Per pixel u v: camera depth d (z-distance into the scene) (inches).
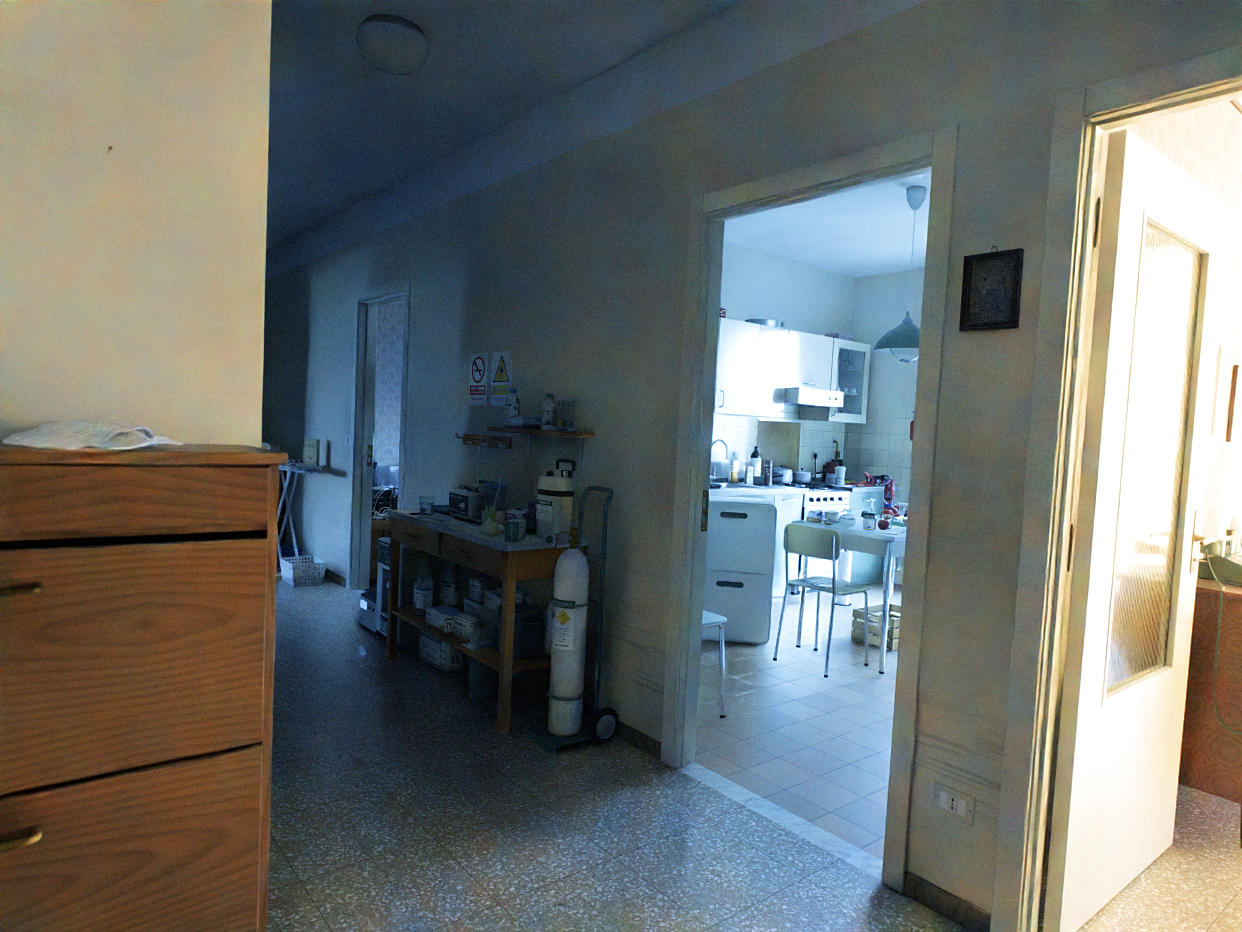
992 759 80.63
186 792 47.49
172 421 54.73
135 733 45.54
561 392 142.00
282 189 212.83
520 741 124.89
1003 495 79.85
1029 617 77.35
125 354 52.68
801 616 187.60
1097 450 77.03
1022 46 78.53
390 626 162.63
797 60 100.53
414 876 86.87
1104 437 77.21
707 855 94.15
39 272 49.45
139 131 52.23
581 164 137.41
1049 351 75.97
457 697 143.13
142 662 45.50
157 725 46.23
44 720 42.74
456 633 145.53
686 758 118.78
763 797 109.85
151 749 46.13
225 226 55.91
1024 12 78.39
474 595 156.94
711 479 250.16
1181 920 85.80
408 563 167.44
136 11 51.63
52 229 49.70
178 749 47.04
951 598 84.14
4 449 40.67
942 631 84.92
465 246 171.08
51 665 42.76
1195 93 67.44
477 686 140.98
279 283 282.24
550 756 119.84
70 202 50.18
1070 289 74.74
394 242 201.39
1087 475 77.73
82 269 50.84
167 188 53.49
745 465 261.54
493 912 81.22
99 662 44.15
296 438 265.80
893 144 89.23
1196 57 66.76
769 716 141.40
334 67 135.79
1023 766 77.75
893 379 279.38
